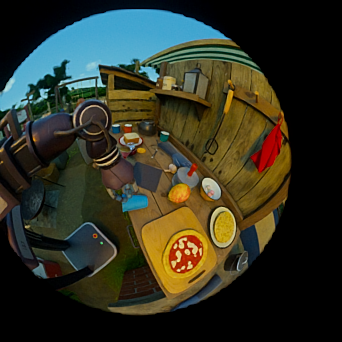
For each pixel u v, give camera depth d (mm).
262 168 116
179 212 317
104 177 189
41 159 81
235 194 290
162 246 218
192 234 234
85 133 114
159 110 851
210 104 345
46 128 71
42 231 547
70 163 1658
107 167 172
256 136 151
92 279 313
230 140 305
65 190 1185
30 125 57
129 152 546
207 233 240
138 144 677
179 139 706
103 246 571
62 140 93
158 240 236
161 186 433
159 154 628
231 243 144
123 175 190
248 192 208
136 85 1065
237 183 283
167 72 550
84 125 102
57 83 8965
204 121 438
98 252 512
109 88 657
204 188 390
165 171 500
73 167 1585
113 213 1061
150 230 265
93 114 110
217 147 372
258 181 157
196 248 187
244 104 159
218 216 270
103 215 1020
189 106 510
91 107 105
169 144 679
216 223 246
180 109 600
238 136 253
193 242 209
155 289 135
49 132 75
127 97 766
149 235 251
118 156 182
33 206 642
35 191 800
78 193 1198
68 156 1821
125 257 645
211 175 437
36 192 805
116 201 1198
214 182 399
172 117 716
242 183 252
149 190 410
